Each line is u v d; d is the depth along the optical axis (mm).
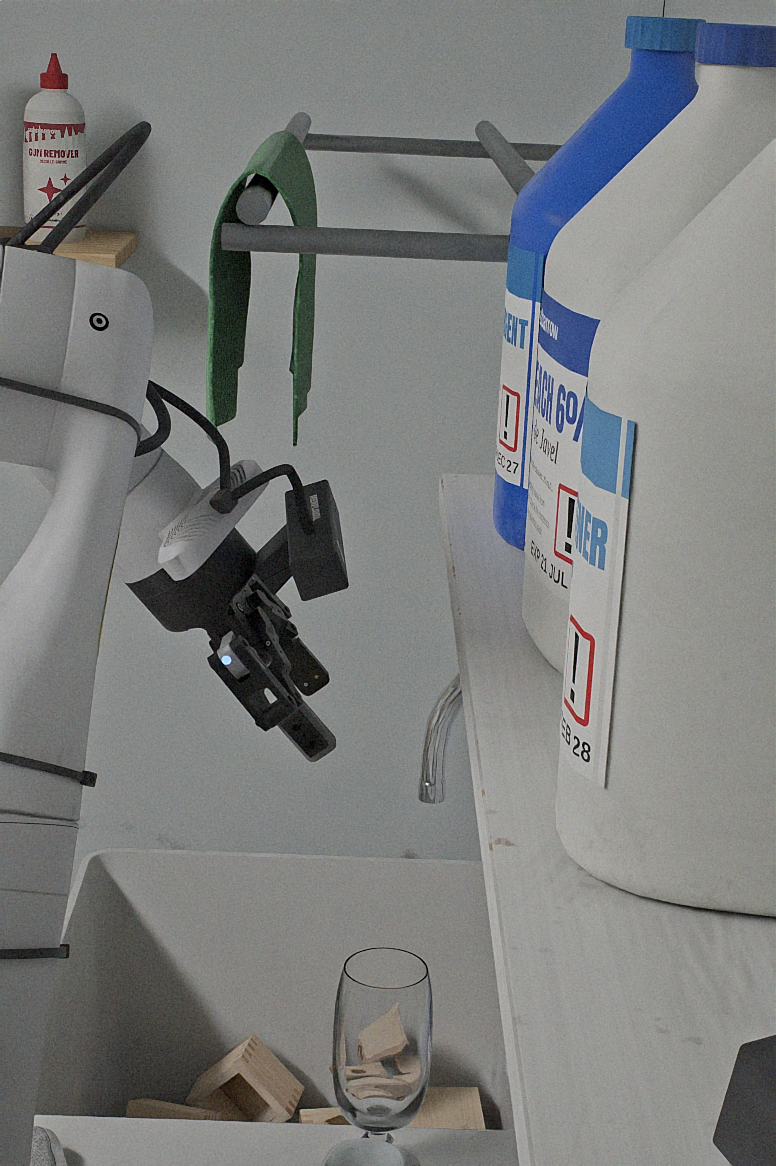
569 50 2152
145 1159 1382
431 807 2430
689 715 634
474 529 1117
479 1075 2121
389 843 2445
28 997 760
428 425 2280
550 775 769
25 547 2321
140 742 2399
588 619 654
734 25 819
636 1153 519
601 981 609
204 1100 2053
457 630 965
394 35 2145
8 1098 751
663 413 612
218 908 2069
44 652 769
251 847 2444
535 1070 557
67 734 777
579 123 2176
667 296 625
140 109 2166
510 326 1052
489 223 2209
